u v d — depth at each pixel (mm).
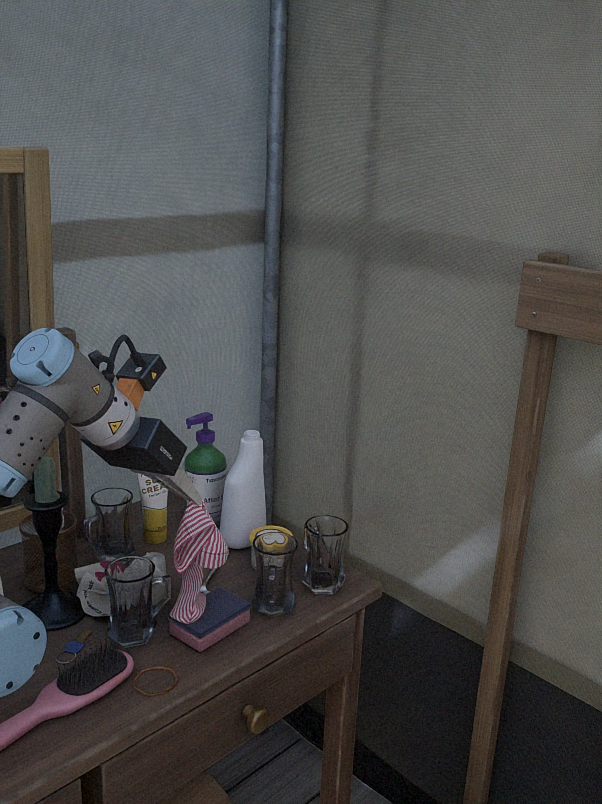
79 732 904
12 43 1147
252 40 1458
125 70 1289
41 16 1165
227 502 1280
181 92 1373
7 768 851
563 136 1139
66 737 897
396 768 1689
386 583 1589
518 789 1460
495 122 1209
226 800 1208
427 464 1453
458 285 1319
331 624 1152
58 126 1227
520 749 1442
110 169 1313
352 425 1568
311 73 1456
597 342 1087
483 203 1250
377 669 1664
